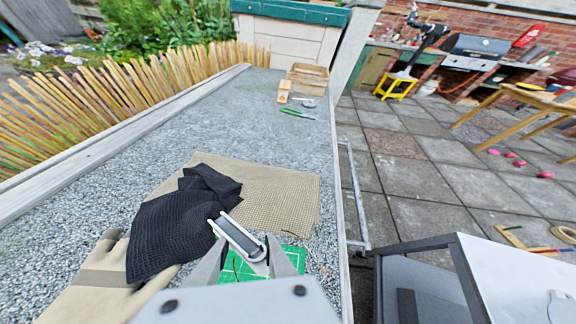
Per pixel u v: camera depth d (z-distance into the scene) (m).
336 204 0.439
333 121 0.796
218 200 0.389
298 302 0.068
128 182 0.406
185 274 0.288
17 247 0.284
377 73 2.887
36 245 0.290
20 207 0.317
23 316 0.229
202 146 0.540
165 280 0.263
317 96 1.024
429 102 3.167
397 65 3.201
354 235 1.015
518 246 1.064
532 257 0.441
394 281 0.684
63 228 0.314
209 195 0.386
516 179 1.629
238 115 0.720
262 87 1.012
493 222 1.206
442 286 0.689
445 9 2.507
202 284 0.097
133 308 0.232
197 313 0.063
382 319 0.600
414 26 2.185
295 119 0.763
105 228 0.324
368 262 0.909
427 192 1.359
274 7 1.047
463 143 2.072
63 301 0.230
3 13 2.596
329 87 1.189
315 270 0.319
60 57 1.588
